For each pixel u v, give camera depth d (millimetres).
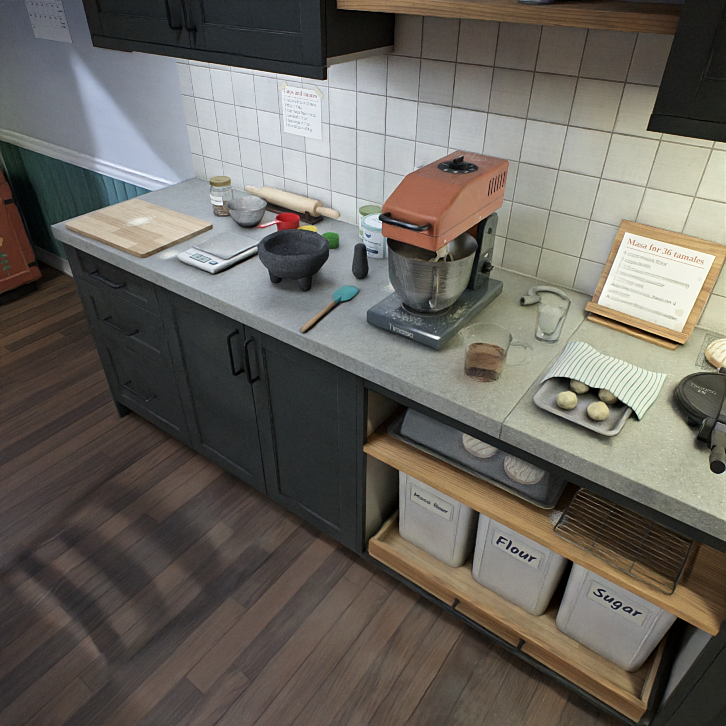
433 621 1783
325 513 1870
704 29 947
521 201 1613
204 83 2123
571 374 1254
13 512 2112
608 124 1388
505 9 1165
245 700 1594
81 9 2349
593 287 1609
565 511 1361
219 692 1610
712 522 1007
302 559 1959
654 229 1404
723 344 1332
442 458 1488
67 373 2793
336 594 1855
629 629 1427
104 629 1755
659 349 1407
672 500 1034
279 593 1856
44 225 3493
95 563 1941
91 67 2493
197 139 2294
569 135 1453
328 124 1879
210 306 1634
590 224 1529
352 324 1490
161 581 1888
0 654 1692
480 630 1576
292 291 1628
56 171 3089
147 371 2157
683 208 1379
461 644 1725
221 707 1579
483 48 1476
